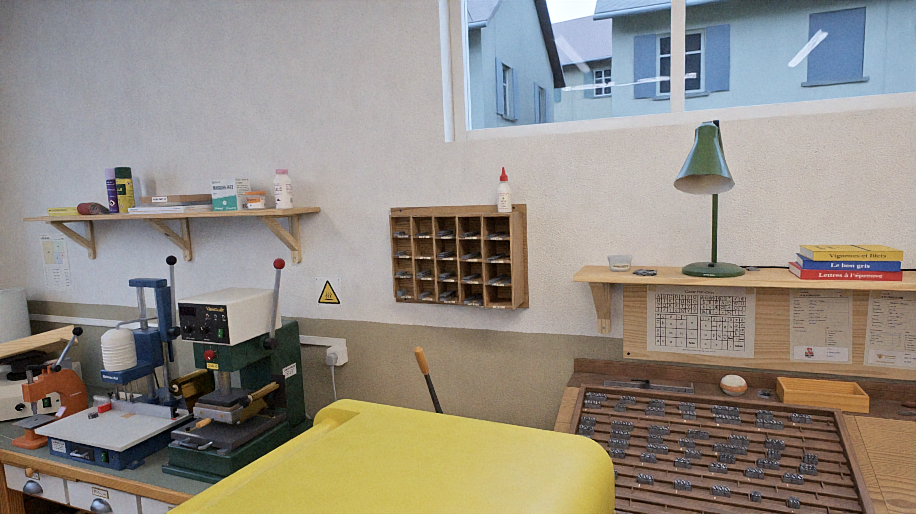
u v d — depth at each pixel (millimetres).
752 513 1199
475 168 1870
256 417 1932
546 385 1875
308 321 2233
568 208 1767
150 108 2415
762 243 1567
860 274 1331
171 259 2108
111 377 2022
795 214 1526
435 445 1046
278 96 2144
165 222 2472
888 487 1205
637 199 1682
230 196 2124
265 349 1899
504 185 1789
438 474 937
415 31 1889
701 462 1329
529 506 827
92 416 2075
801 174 1508
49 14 2586
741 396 1541
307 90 2089
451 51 1943
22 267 2926
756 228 1568
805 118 1488
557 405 1869
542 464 950
